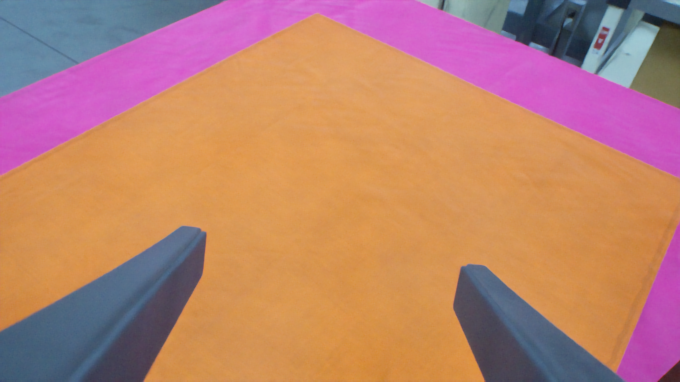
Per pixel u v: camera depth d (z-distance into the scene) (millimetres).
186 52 830
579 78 880
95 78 765
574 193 688
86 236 574
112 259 557
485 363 85
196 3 2798
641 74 1588
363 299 551
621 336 548
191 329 511
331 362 501
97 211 599
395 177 679
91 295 67
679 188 713
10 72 2262
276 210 623
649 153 761
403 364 504
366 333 525
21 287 525
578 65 2713
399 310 546
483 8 1770
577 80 875
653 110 836
